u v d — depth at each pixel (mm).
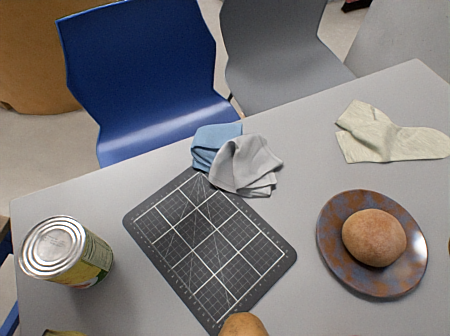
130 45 727
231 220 449
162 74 832
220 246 428
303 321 382
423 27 783
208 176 471
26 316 377
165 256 418
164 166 499
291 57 1078
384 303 395
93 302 387
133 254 421
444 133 552
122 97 820
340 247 426
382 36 906
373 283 397
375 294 383
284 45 1067
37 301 386
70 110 1499
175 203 461
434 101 595
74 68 686
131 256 420
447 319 387
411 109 582
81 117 1491
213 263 415
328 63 1058
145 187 478
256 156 487
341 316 386
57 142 1408
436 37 762
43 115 1492
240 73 1017
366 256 390
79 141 1414
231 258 419
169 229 439
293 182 489
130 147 856
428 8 755
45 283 398
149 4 677
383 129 526
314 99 589
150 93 857
